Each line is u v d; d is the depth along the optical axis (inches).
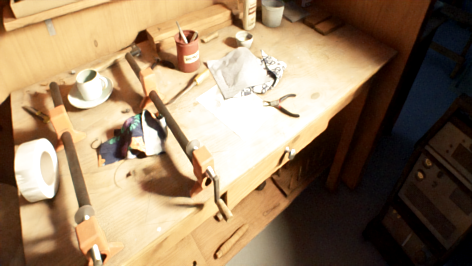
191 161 25.48
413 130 82.02
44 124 30.56
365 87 46.93
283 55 42.55
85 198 22.06
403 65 46.32
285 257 55.21
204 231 49.72
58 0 29.77
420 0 40.75
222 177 26.66
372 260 55.12
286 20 51.20
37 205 23.69
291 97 35.51
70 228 22.45
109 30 39.80
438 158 39.26
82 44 38.09
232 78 36.82
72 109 32.45
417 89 96.79
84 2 31.52
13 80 34.10
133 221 23.19
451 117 36.15
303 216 61.57
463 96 33.74
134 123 28.35
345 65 41.34
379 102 52.64
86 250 18.03
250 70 37.39
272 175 58.76
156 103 30.58
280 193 55.78
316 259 55.08
